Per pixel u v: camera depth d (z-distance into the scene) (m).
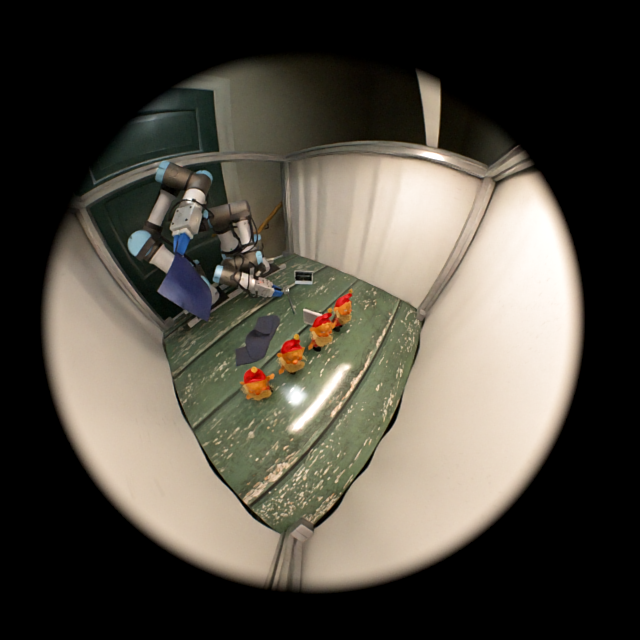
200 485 0.120
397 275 0.581
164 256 0.255
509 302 0.090
